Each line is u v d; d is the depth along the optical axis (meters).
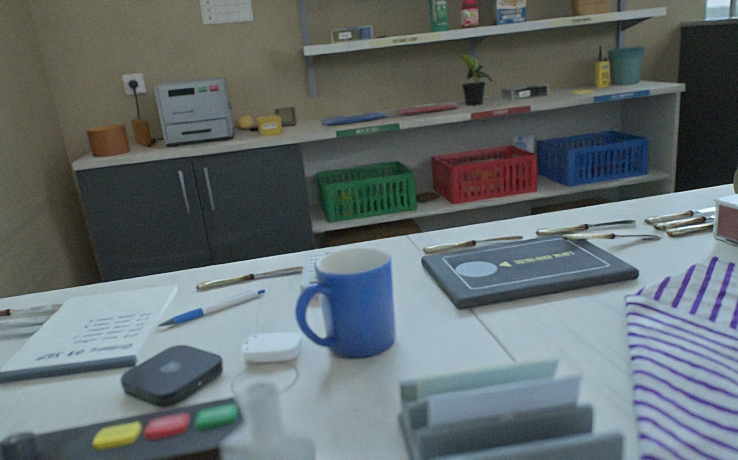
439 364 0.582
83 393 0.600
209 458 0.399
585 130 3.021
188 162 2.292
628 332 0.580
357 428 0.500
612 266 0.730
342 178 2.862
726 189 1.023
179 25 2.552
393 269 0.831
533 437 0.411
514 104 2.522
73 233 2.533
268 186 2.375
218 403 0.515
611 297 0.682
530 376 0.447
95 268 2.755
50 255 2.243
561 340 0.602
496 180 2.627
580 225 0.901
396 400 0.532
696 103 2.937
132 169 2.263
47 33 2.471
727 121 2.759
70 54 2.509
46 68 2.507
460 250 0.836
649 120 2.815
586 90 2.630
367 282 0.578
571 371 0.548
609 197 3.157
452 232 0.957
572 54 2.905
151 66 2.579
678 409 0.470
